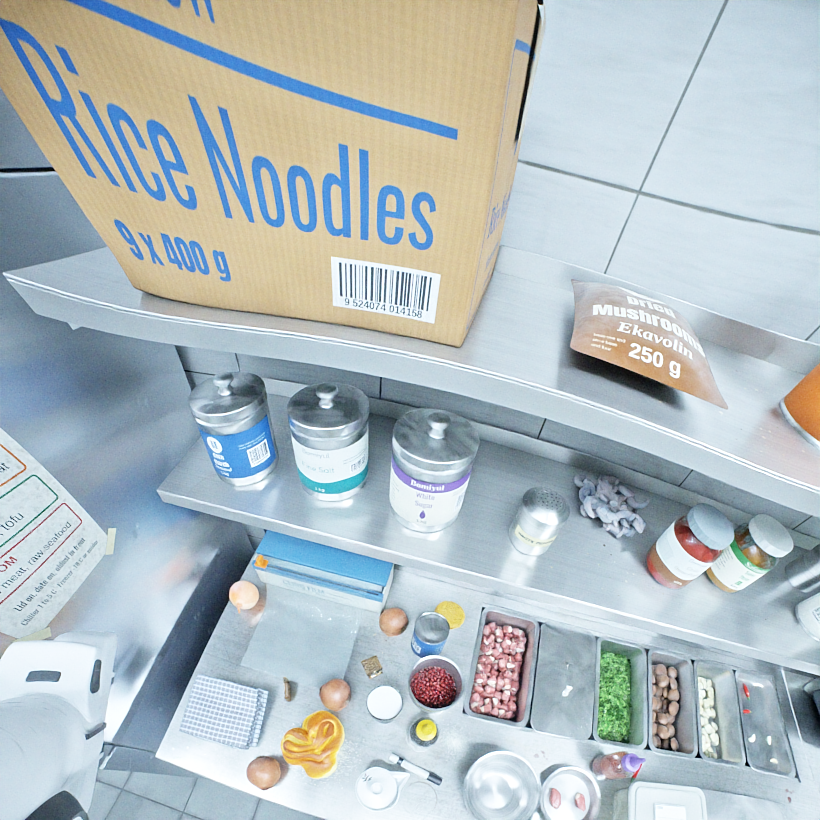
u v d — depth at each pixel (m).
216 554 1.000
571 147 0.349
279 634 0.985
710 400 0.297
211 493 0.569
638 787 0.791
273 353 0.325
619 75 0.314
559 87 0.324
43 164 0.399
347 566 0.992
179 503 0.576
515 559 0.579
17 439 0.425
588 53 0.310
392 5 0.173
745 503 0.673
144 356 0.567
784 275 0.391
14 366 0.406
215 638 0.950
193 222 0.260
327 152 0.213
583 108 0.330
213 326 0.308
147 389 0.596
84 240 0.441
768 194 0.349
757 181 0.344
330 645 0.991
